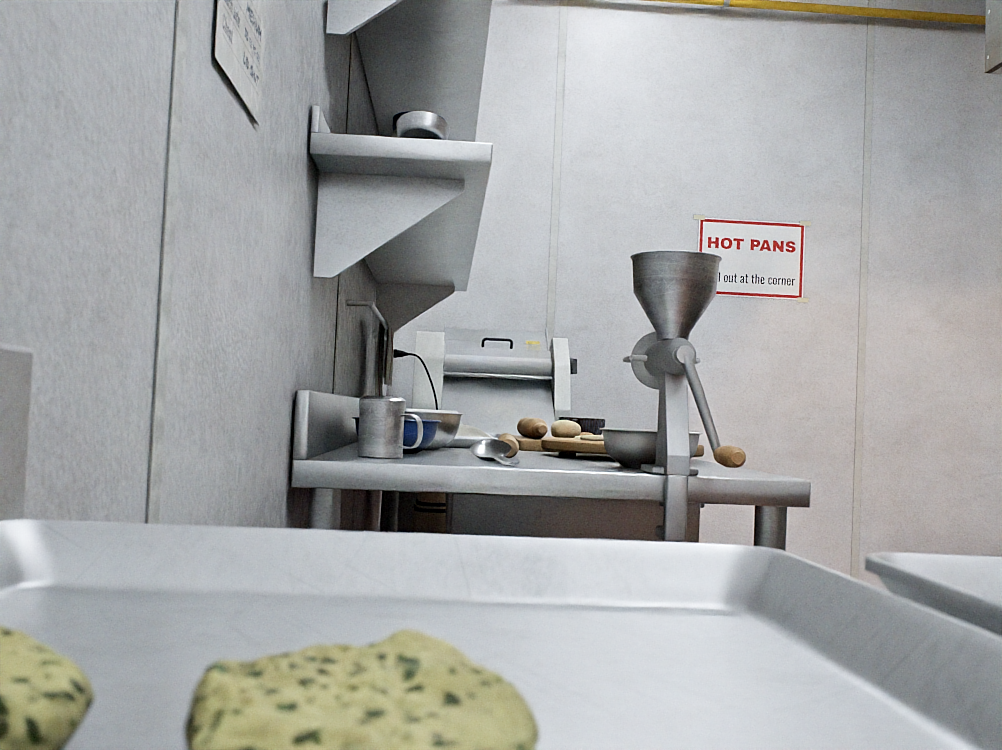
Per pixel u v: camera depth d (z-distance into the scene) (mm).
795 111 3949
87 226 605
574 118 3896
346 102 1984
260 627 352
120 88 652
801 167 3942
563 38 3902
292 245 1393
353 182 1600
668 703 280
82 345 606
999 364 3961
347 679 212
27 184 517
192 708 203
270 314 1245
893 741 254
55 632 330
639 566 433
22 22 501
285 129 1291
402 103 2514
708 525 3870
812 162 3945
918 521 3920
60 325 570
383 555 425
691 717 267
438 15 1943
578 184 3888
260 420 1211
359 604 401
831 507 3901
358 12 1610
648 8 3928
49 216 547
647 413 3872
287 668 220
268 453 1278
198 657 307
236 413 1068
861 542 3903
